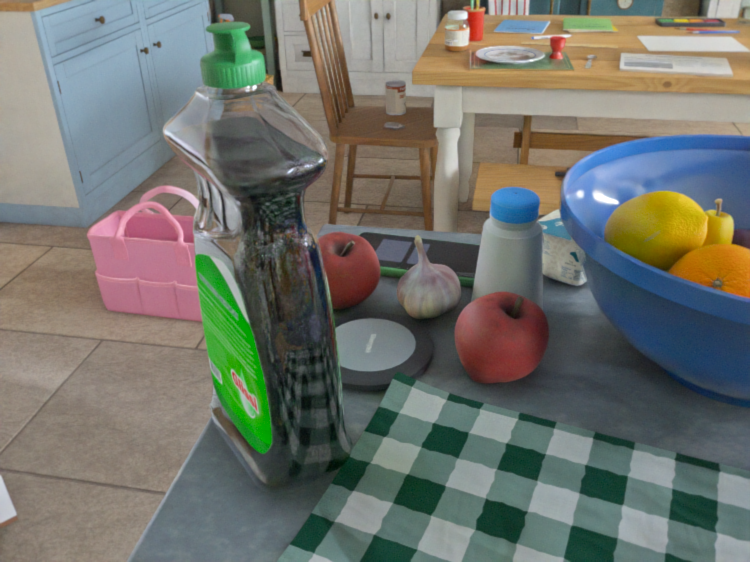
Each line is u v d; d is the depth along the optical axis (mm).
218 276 392
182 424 1868
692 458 457
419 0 4160
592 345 569
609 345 568
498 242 562
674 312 418
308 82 4545
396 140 2409
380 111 2680
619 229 507
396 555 399
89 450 1792
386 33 4292
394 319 590
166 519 426
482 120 4012
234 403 447
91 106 2882
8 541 1551
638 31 2416
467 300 632
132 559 402
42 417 1905
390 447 473
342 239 604
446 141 2165
